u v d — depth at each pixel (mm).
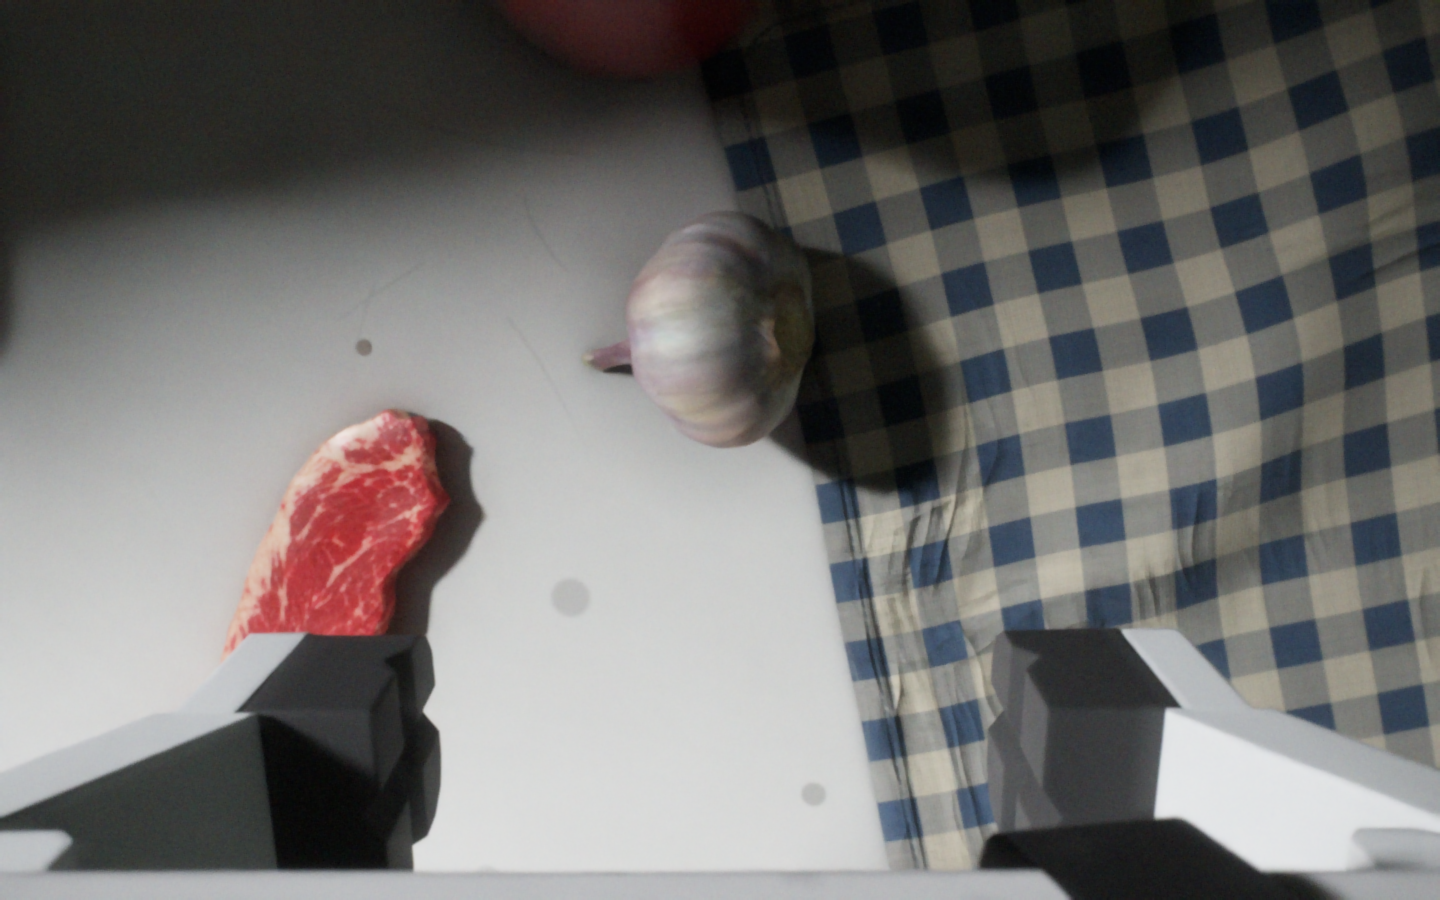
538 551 334
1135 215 303
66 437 346
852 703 329
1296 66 293
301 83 326
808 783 333
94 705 356
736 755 334
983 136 305
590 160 319
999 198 307
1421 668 309
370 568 329
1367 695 311
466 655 340
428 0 319
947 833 328
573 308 324
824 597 326
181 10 327
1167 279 304
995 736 102
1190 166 300
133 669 353
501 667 339
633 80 310
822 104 308
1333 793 73
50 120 335
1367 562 307
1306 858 75
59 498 349
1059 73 301
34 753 360
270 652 95
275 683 90
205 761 82
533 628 337
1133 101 300
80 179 336
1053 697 86
